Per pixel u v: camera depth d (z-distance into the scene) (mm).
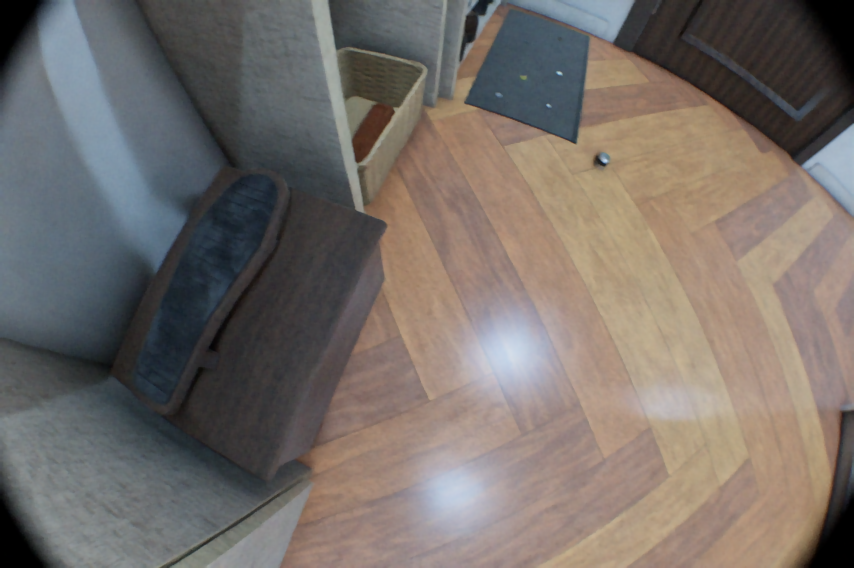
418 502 570
